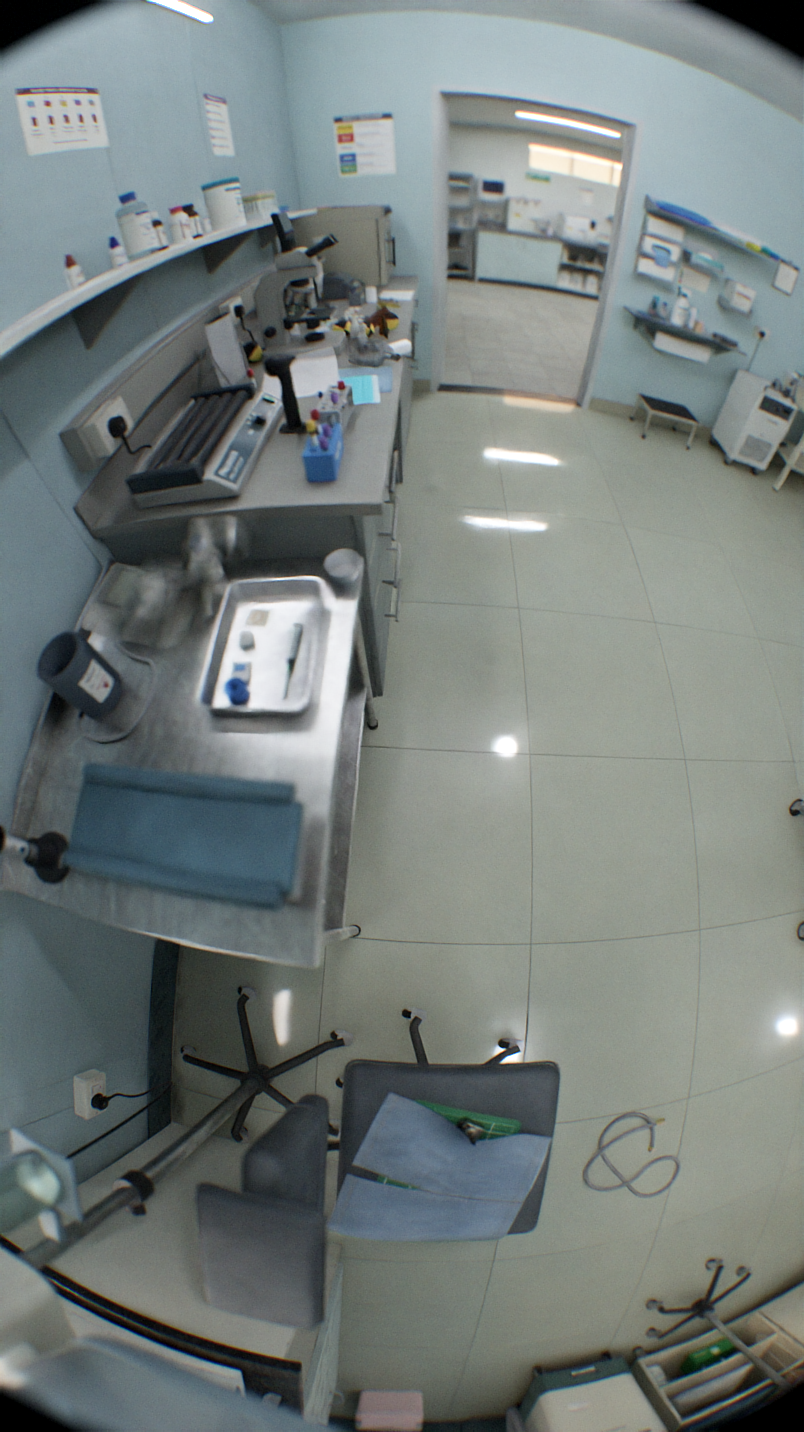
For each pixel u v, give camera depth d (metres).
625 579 1.739
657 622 1.644
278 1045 1.076
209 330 0.797
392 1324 0.543
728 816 1.300
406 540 1.845
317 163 1.031
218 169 0.609
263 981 1.160
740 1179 0.690
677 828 1.299
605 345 1.957
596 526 1.880
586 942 1.175
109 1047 0.775
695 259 1.167
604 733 1.451
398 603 1.340
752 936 1.115
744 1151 0.751
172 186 0.503
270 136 0.712
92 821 0.509
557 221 3.311
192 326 0.845
